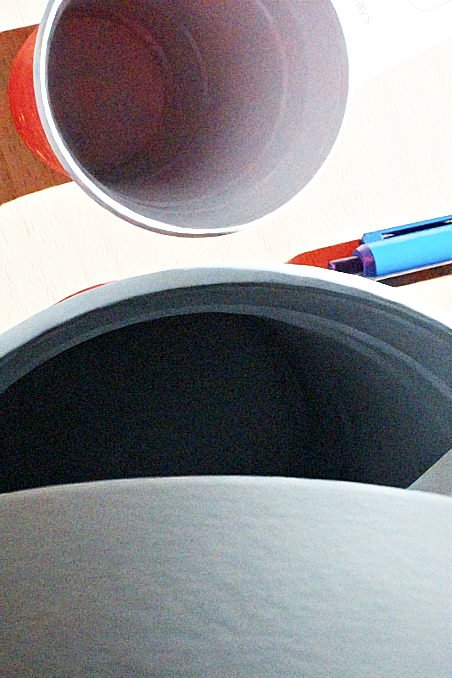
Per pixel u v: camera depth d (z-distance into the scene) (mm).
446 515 50
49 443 259
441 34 532
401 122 538
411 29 528
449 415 178
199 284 148
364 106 534
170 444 262
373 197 537
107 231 510
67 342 162
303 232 530
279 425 263
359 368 200
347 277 150
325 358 222
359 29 522
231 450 263
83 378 258
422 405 182
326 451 248
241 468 264
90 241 508
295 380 256
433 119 542
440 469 103
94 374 258
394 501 51
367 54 524
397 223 541
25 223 501
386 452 218
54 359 257
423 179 542
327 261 534
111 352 258
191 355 260
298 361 245
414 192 542
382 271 528
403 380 180
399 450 211
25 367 162
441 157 544
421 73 539
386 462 219
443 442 186
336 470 243
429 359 163
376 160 536
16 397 257
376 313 154
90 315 150
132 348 258
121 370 259
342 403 233
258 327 254
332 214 533
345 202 534
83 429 260
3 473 259
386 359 178
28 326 147
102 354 258
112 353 258
